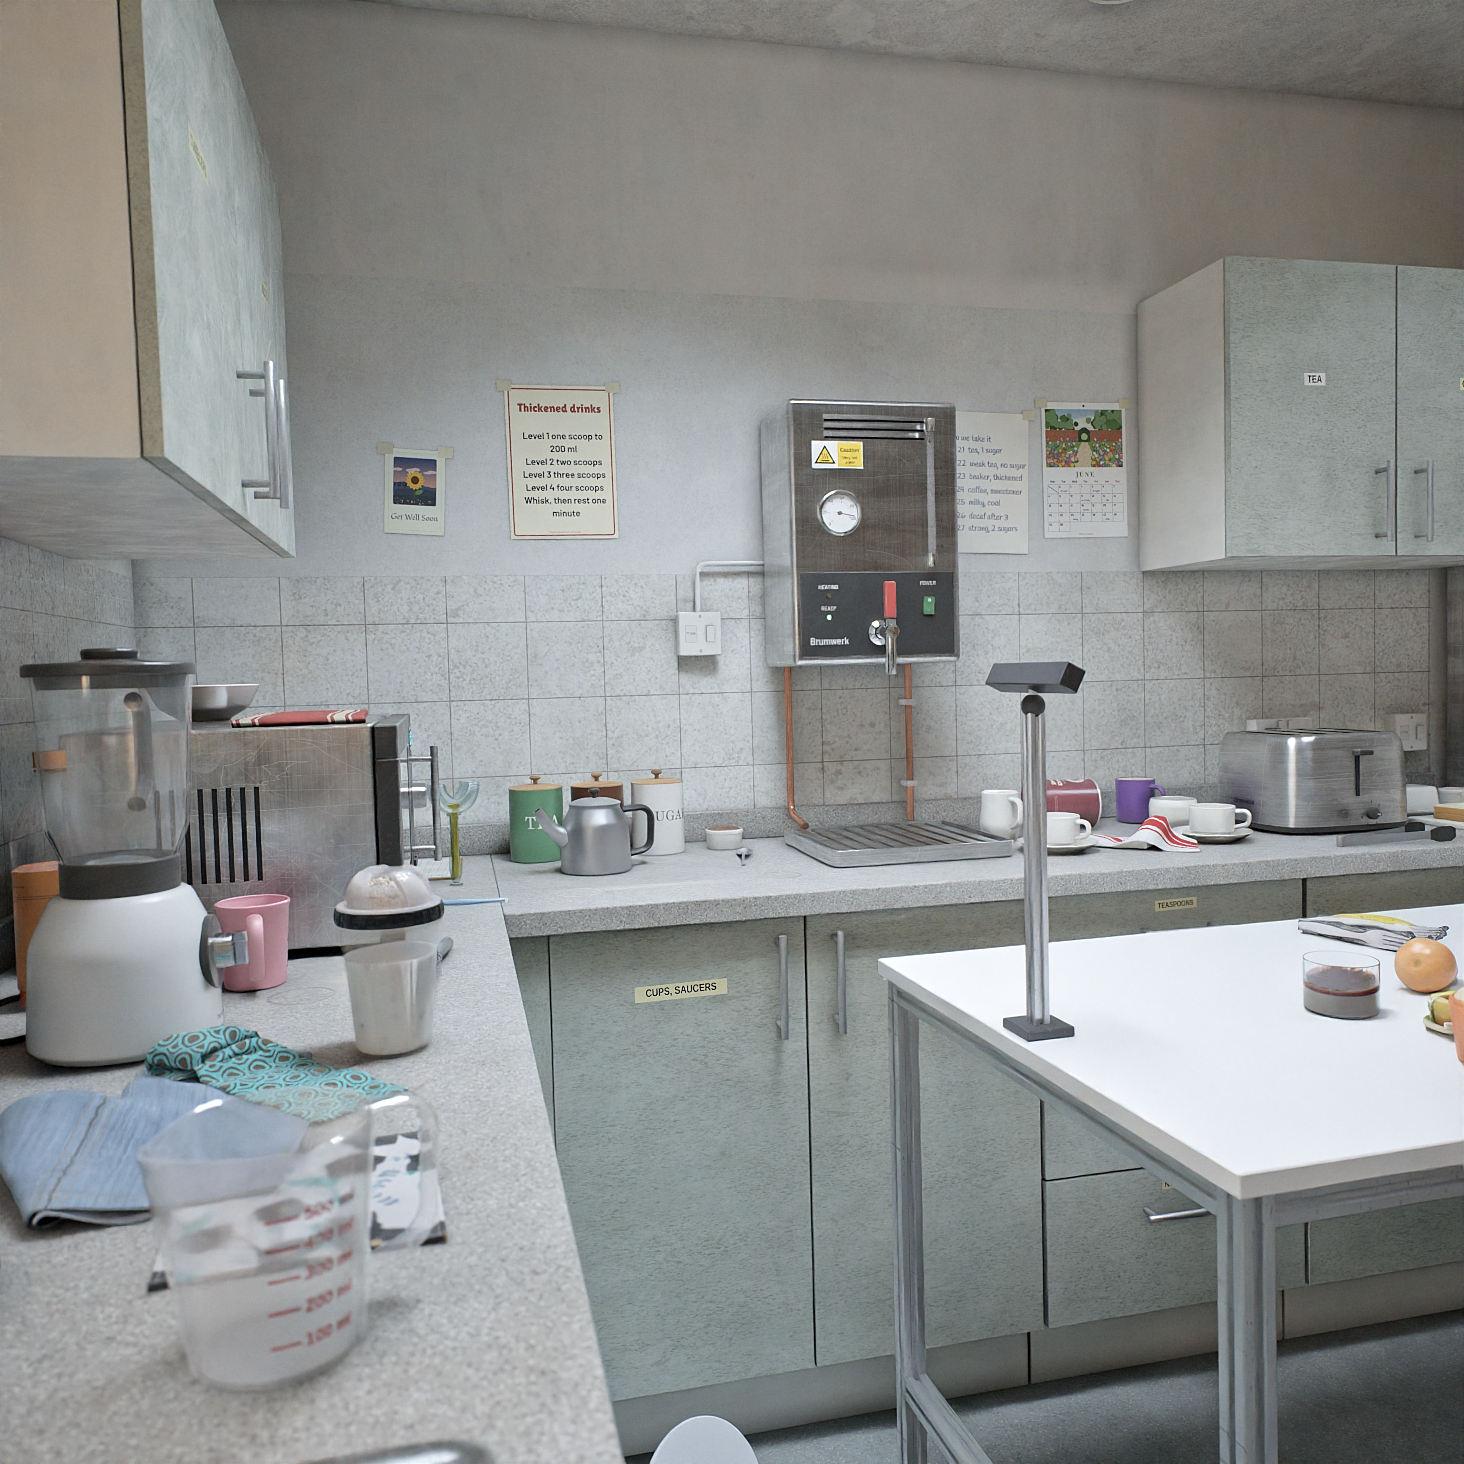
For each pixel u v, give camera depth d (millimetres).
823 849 2110
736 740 2451
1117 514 2631
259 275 1636
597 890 1912
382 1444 543
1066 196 2577
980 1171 1969
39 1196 771
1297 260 2349
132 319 1027
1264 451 2348
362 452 2261
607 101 2342
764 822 2458
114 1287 691
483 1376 593
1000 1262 1984
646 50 2356
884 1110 1926
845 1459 1893
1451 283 2434
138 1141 881
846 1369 1996
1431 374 2431
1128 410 2631
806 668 2480
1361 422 2397
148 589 2182
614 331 2362
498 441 2318
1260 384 2340
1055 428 2589
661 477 2395
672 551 2406
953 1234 1962
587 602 2369
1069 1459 1880
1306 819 2292
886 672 2225
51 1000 1079
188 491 1220
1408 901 2146
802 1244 1902
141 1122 907
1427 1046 1300
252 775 1471
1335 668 2778
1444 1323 2236
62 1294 685
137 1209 787
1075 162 2579
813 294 2454
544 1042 1794
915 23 2354
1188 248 2650
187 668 1140
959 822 2559
